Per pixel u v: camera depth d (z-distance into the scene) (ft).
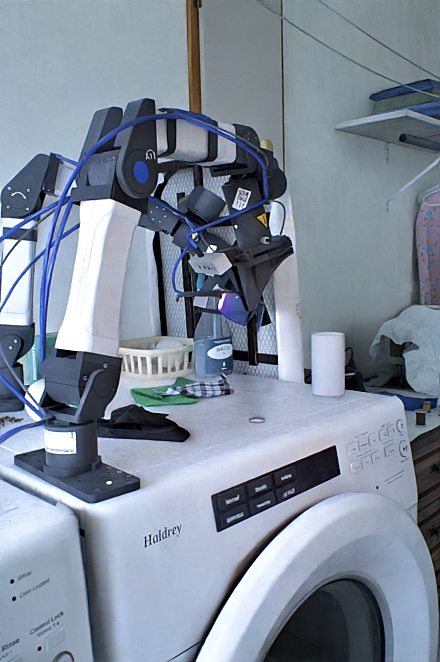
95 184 2.535
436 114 7.578
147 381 4.425
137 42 5.457
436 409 6.130
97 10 5.142
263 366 4.757
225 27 6.068
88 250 2.468
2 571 1.801
